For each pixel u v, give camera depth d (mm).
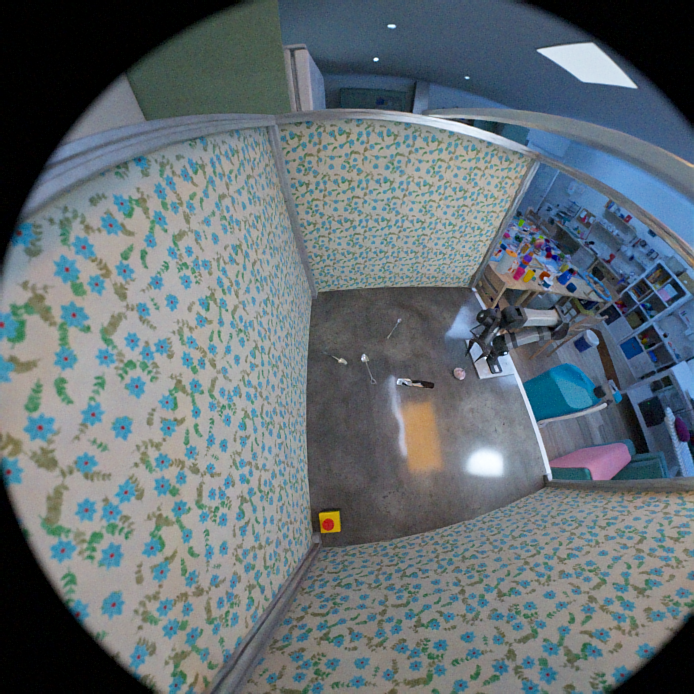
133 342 120
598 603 105
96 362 82
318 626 192
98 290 79
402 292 1078
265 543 282
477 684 73
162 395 155
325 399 766
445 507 610
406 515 593
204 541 157
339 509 574
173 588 89
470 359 904
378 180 562
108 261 83
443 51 648
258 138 297
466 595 235
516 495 629
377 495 620
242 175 278
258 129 284
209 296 243
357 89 1521
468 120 2067
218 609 122
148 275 132
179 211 155
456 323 1002
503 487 645
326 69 1166
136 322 123
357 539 544
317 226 695
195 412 205
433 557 398
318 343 883
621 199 249
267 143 347
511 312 613
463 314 1039
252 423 350
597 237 2410
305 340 833
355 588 305
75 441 57
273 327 501
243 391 333
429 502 617
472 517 593
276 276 524
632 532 183
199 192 180
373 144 443
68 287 52
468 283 1127
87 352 74
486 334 695
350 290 1058
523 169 501
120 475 88
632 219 1637
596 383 1878
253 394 370
